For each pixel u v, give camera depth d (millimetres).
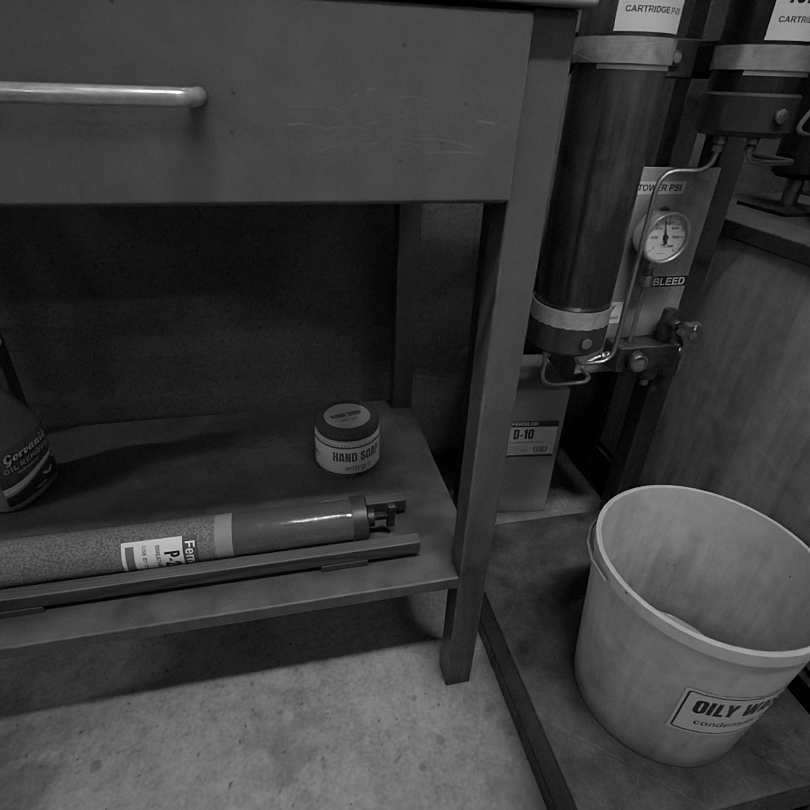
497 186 440
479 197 442
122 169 378
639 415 934
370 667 839
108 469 863
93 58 344
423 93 394
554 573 890
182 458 894
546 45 407
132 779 696
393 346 996
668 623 529
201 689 800
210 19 347
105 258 924
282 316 1043
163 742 736
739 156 727
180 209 910
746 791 623
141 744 733
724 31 586
